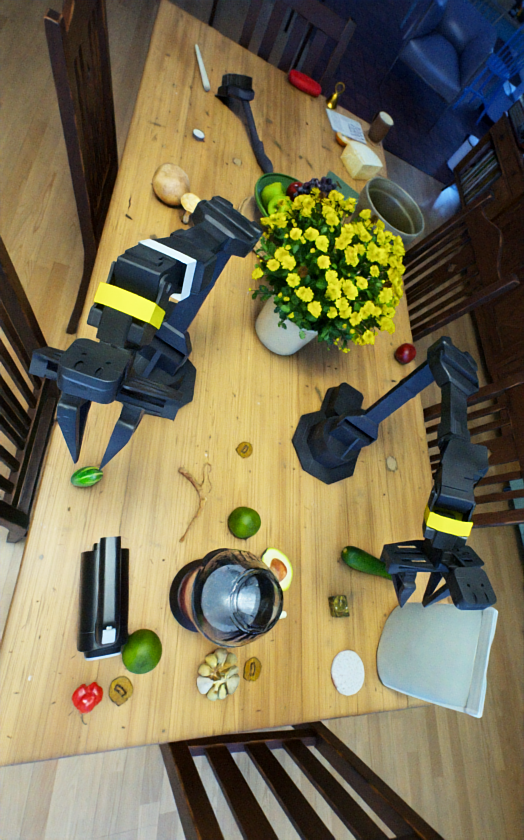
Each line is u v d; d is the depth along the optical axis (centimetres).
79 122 90.9
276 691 81.7
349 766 85.3
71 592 72.2
